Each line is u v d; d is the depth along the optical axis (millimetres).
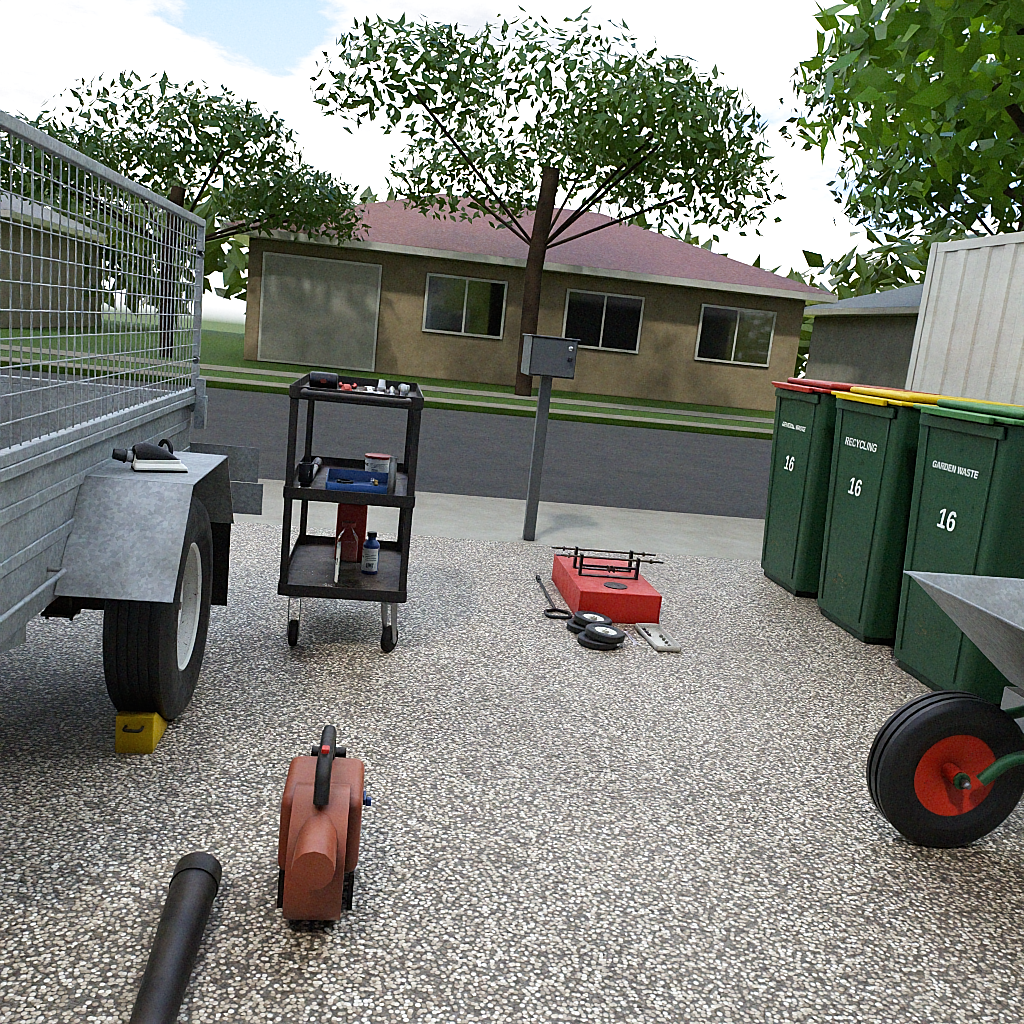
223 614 3393
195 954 1564
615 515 6174
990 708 2183
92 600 2461
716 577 4751
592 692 3016
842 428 4081
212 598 2945
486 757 2478
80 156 1931
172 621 2251
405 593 3087
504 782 2351
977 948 1869
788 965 1754
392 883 1879
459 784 2316
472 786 2313
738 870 2061
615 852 2081
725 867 2067
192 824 2015
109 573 2089
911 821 2213
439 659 3168
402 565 3070
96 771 2194
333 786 1741
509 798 2272
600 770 2472
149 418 2664
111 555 2108
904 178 7234
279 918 1735
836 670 3491
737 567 5026
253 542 4471
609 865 2027
